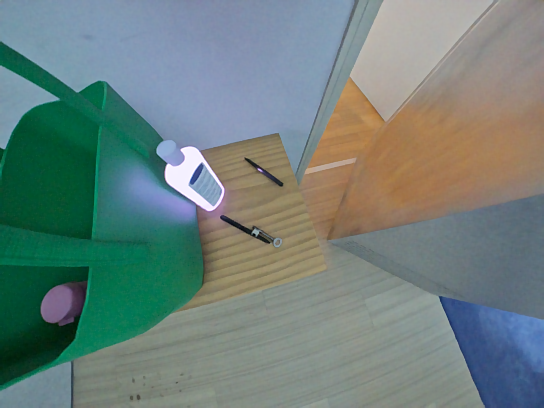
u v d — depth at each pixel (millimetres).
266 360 623
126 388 576
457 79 321
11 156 143
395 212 361
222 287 309
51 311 118
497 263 254
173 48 203
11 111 190
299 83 312
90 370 592
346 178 899
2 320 115
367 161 717
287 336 652
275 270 319
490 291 360
